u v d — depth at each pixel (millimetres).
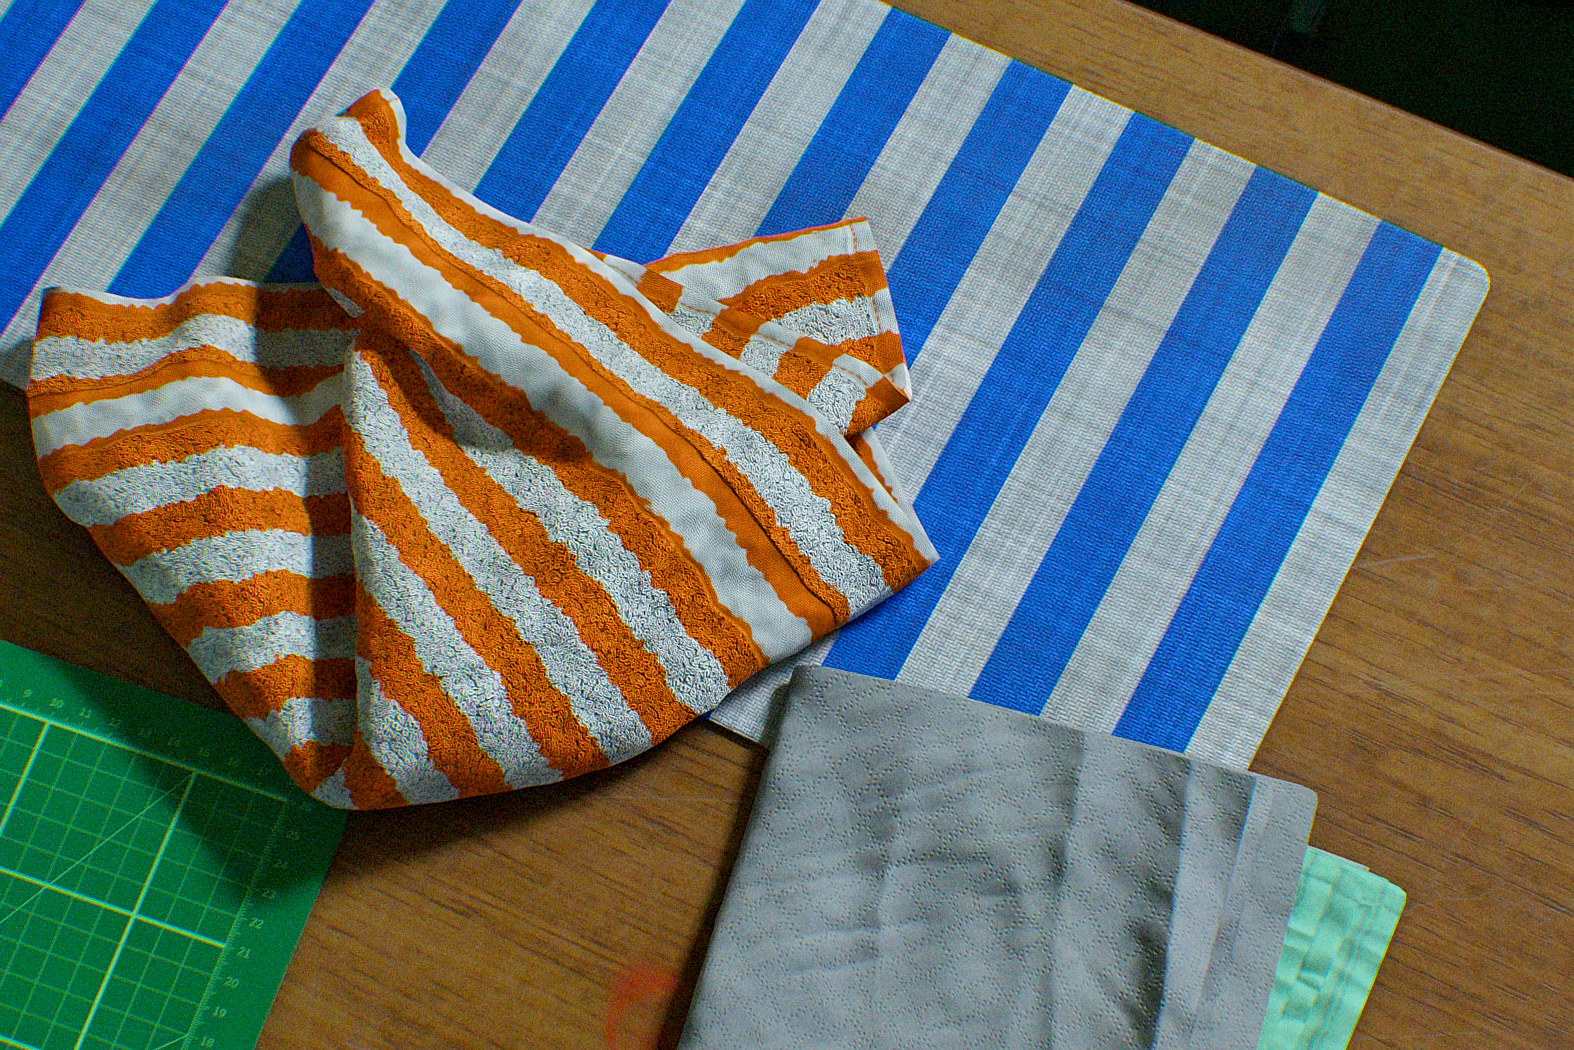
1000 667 1238
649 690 1215
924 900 1194
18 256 1307
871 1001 1181
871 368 1253
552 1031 1193
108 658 1247
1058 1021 1177
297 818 1220
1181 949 1186
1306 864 1201
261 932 1204
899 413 1276
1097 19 1339
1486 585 1248
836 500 1235
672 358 1261
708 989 1184
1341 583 1248
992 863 1198
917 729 1215
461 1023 1194
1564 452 1267
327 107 1329
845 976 1184
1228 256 1298
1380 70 1656
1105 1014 1178
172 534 1231
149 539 1232
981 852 1199
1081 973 1183
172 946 1203
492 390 1246
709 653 1220
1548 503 1260
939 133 1320
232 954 1202
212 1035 1191
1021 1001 1180
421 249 1270
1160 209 1306
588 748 1212
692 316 1274
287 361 1283
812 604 1229
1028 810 1204
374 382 1250
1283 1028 1181
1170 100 1325
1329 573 1249
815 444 1236
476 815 1222
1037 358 1283
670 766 1228
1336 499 1260
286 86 1333
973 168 1314
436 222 1288
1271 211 1305
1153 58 1333
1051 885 1194
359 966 1202
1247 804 1205
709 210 1309
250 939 1203
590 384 1241
